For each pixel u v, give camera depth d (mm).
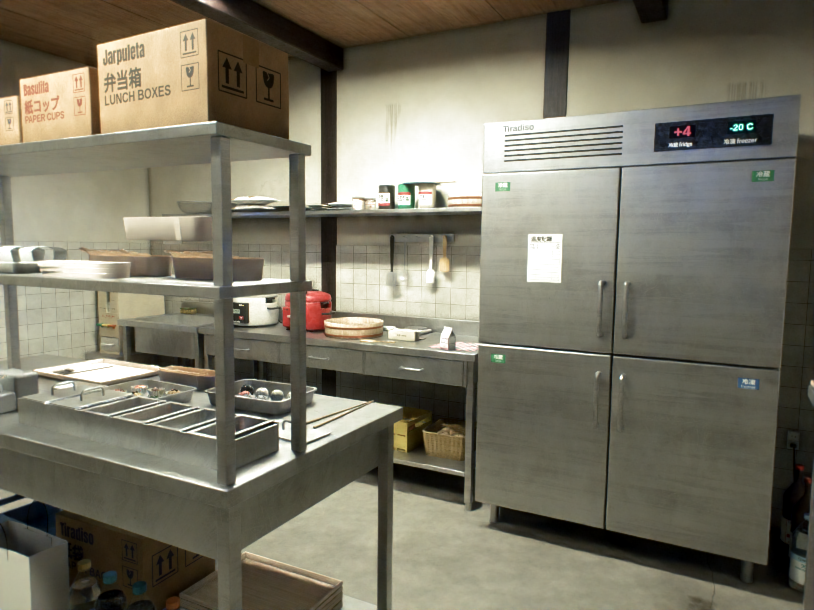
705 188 2350
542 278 2673
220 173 1181
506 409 2805
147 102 1278
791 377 2894
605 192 2522
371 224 3911
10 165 1672
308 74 4043
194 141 1242
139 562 1844
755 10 2847
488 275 2792
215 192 1191
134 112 1301
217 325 1218
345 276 4033
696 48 2971
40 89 1455
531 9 3236
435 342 3359
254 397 1972
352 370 3355
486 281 2799
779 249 2253
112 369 2368
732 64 2906
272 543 2759
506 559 2640
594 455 2633
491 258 2778
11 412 1777
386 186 3614
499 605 2301
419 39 3649
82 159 1531
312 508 3129
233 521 1267
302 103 4085
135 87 1293
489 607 2288
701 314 2392
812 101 2773
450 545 2757
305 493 1535
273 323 3966
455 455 3278
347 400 1949
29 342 4084
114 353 4387
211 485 1249
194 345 3942
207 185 4549
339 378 4124
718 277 2354
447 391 3749
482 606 2294
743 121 2280
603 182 2523
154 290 1272
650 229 2453
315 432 1588
